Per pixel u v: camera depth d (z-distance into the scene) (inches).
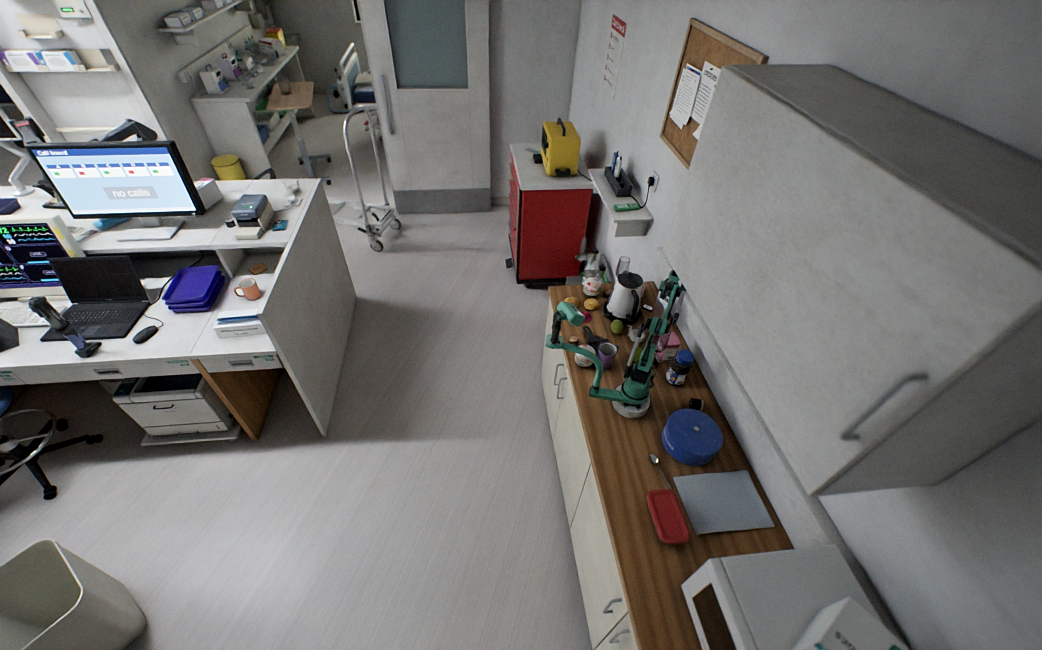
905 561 41.31
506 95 153.16
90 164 81.69
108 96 140.82
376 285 144.74
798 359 36.77
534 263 135.24
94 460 98.97
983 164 29.05
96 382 114.25
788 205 36.90
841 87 40.36
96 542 86.78
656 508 56.63
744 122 42.01
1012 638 33.19
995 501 33.78
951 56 35.03
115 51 131.75
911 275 26.96
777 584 43.47
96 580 71.51
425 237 165.32
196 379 95.10
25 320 85.23
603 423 68.41
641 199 97.83
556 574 84.71
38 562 70.12
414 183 166.92
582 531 75.29
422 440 104.55
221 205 100.57
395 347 125.46
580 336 81.72
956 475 36.45
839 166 31.68
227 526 89.54
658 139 88.12
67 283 86.99
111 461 98.89
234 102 168.66
